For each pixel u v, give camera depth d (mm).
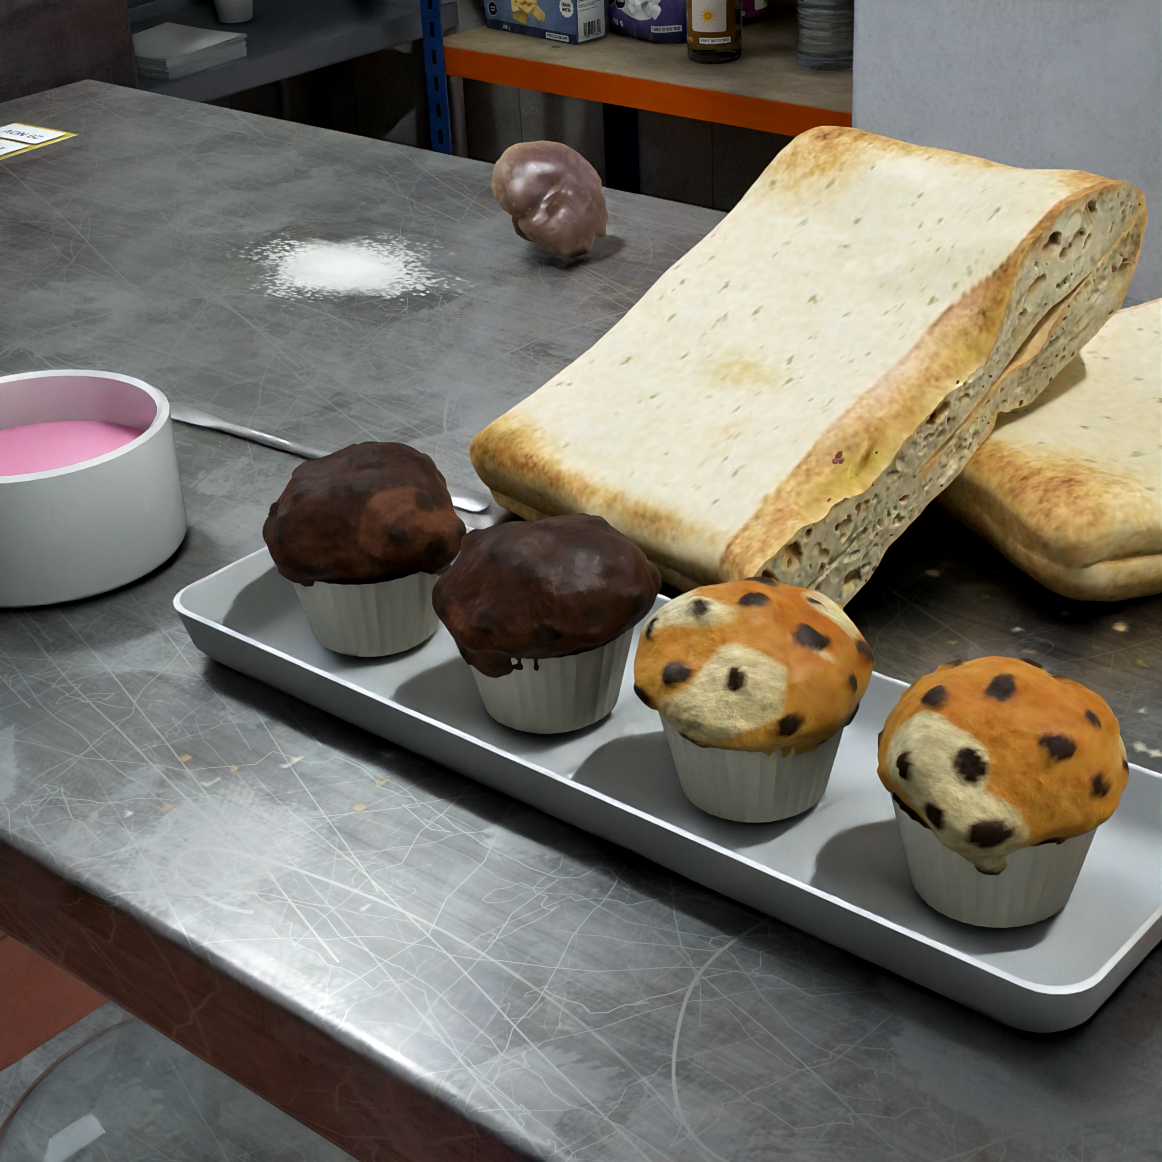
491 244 926
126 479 629
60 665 601
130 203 1009
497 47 2770
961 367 608
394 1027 450
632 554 528
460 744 522
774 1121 419
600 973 464
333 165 1051
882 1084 427
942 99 2007
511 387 775
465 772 529
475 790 532
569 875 497
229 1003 478
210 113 1155
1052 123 1938
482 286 877
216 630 577
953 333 611
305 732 562
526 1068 437
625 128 3188
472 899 490
